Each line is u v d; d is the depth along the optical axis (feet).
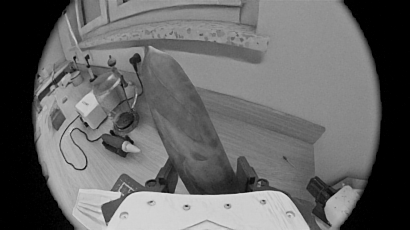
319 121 0.919
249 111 1.165
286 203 0.166
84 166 0.834
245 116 1.224
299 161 0.936
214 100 1.261
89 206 0.567
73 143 0.988
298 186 0.780
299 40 0.641
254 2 0.883
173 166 0.396
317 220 0.378
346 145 0.865
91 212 0.539
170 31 0.864
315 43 0.590
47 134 0.985
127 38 1.066
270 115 1.087
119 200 0.232
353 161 0.892
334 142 0.941
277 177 0.862
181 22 1.097
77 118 1.270
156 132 1.178
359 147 0.757
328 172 1.234
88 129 1.154
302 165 0.905
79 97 1.624
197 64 1.132
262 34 0.741
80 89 1.817
